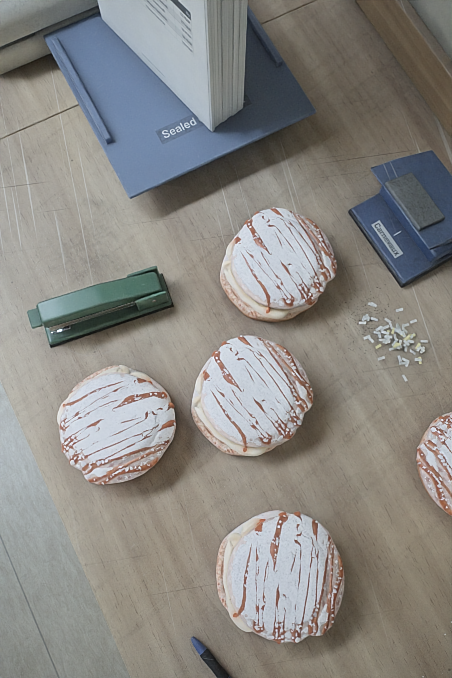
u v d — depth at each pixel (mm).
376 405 732
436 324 757
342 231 788
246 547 643
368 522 698
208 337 752
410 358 746
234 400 675
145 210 795
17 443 1594
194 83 717
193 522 698
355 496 705
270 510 701
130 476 668
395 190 684
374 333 754
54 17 795
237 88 736
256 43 806
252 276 717
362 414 729
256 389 677
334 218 793
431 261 746
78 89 777
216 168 810
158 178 757
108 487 707
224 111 756
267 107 782
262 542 642
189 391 736
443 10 767
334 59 853
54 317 697
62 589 1505
